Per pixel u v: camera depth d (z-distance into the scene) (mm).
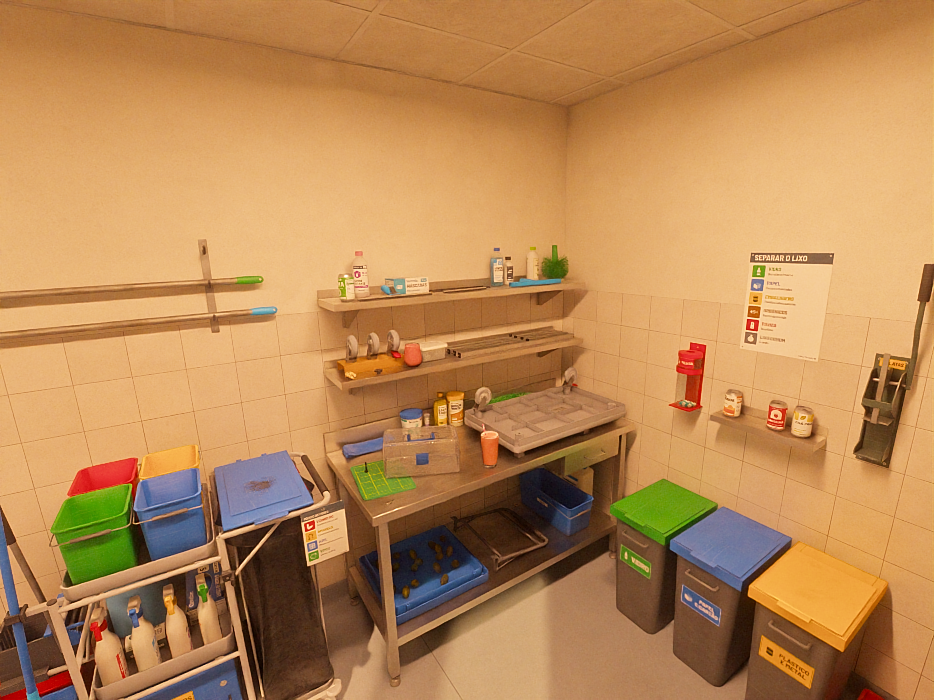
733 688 1769
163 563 1282
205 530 1404
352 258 2016
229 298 1771
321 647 1618
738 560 1679
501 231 2440
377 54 1778
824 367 1657
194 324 1721
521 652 1974
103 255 1526
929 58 1292
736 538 1806
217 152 1657
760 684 1598
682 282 2100
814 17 1502
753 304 1841
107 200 1505
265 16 1451
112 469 1525
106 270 1539
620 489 2458
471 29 1590
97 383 1582
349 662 1940
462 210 2283
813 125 1573
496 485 2770
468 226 2320
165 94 1538
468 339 2443
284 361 1934
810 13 1482
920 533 1473
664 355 2240
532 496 2612
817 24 1513
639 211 2241
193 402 1767
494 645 2013
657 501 2089
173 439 1751
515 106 2343
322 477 2128
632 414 2464
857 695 1690
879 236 1463
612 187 2358
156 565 1273
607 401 2476
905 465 1487
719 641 1720
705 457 2126
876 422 1471
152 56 1497
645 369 2349
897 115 1377
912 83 1334
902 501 1506
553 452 2054
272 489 1549
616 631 2068
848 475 1635
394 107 1994
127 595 1453
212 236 1700
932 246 1355
